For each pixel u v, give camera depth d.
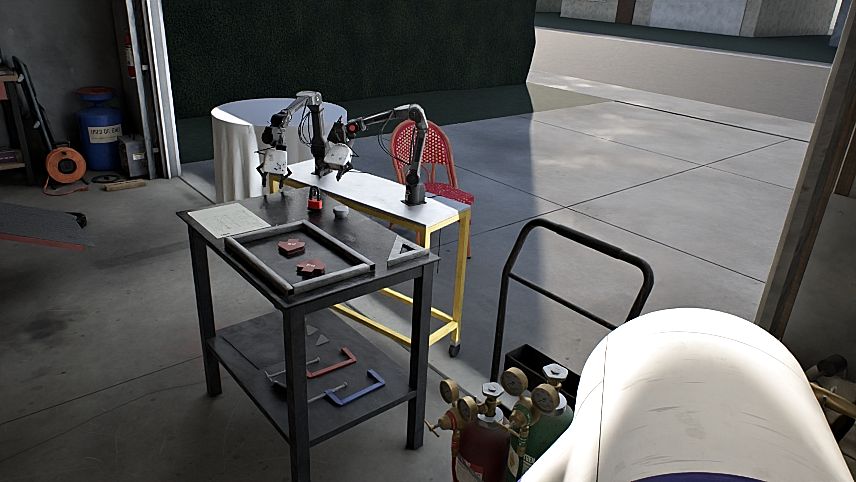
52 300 3.343
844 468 0.262
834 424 1.241
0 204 3.497
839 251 1.352
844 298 1.365
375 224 2.343
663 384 0.291
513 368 1.465
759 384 0.285
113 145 5.382
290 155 4.240
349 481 2.266
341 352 2.512
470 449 1.744
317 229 2.206
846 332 1.377
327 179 2.969
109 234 4.180
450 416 1.672
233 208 2.422
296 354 1.862
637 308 1.463
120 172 5.403
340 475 2.290
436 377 2.880
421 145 2.598
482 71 10.396
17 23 4.999
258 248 2.092
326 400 2.228
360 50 8.736
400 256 2.062
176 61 7.154
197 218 2.309
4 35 4.970
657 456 0.249
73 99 5.452
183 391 2.692
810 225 1.348
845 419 1.300
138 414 2.540
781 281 1.372
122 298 3.402
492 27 10.262
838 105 1.210
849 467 1.111
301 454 2.024
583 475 0.276
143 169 5.268
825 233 1.366
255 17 7.544
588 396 0.334
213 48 7.427
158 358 2.906
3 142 5.219
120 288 3.504
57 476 2.214
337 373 2.380
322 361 2.448
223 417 2.551
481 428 1.745
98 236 4.141
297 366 1.881
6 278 3.543
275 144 2.533
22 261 3.749
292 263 1.999
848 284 1.352
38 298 3.355
